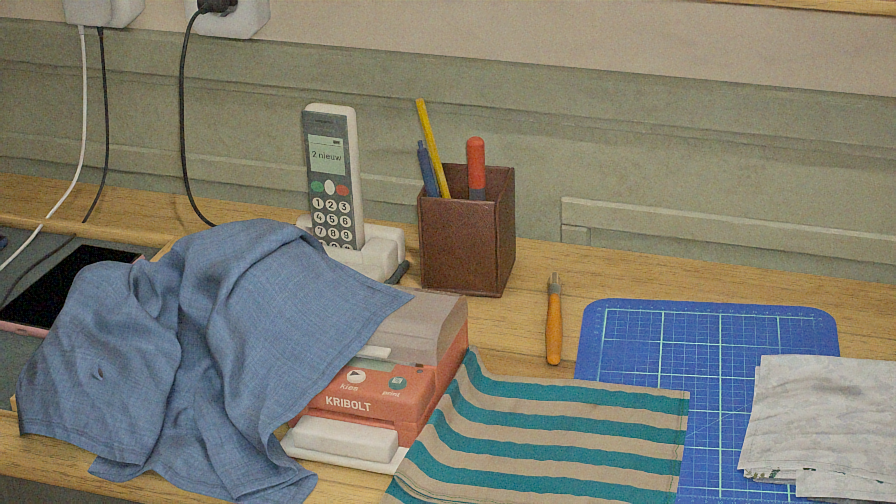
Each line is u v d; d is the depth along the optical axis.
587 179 1.468
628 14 1.374
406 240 1.490
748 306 1.352
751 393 1.234
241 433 1.191
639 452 1.164
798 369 1.228
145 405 1.192
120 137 1.628
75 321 1.228
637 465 1.150
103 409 1.185
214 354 1.179
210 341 1.180
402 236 1.412
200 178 1.611
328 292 1.222
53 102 1.635
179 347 1.234
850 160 1.371
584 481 1.134
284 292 1.204
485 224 1.351
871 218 1.390
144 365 1.207
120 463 1.184
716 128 1.381
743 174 1.412
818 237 1.410
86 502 1.225
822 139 1.353
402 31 1.457
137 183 1.650
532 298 1.384
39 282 1.409
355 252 1.391
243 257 1.200
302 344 1.188
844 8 1.220
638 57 1.391
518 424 1.206
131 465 1.180
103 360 1.193
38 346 1.330
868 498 1.098
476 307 1.374
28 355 1.318
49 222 1.511
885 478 1.108
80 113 1.630
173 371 1.216
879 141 1.336
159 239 1.474
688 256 1.471
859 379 1.211
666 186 1.444
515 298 1.385
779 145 1.378
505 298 1.386
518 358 1.298
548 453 1.169
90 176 1.667
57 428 1.174
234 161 1.587
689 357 1.284
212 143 1.592
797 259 1.435
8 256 1.478
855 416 1.172
